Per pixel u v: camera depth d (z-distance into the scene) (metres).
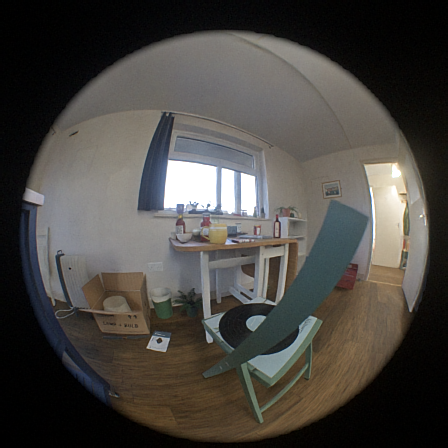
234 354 0.171
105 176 0.769
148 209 1.002
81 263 0.587
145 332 0.670
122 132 0.753
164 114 0.856
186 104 0.910
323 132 1.083
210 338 0.700
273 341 0.109
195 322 0.932
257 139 1.602
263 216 1.687
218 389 0.313
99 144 0.635
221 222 1.388
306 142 1.485
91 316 0.528
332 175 1.641
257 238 0.791
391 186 0.867
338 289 1.190
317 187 1.992
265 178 1.713
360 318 0.521
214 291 1.374
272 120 1.182
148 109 0.818
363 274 1.173
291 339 0.274
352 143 0.953
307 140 1.423
